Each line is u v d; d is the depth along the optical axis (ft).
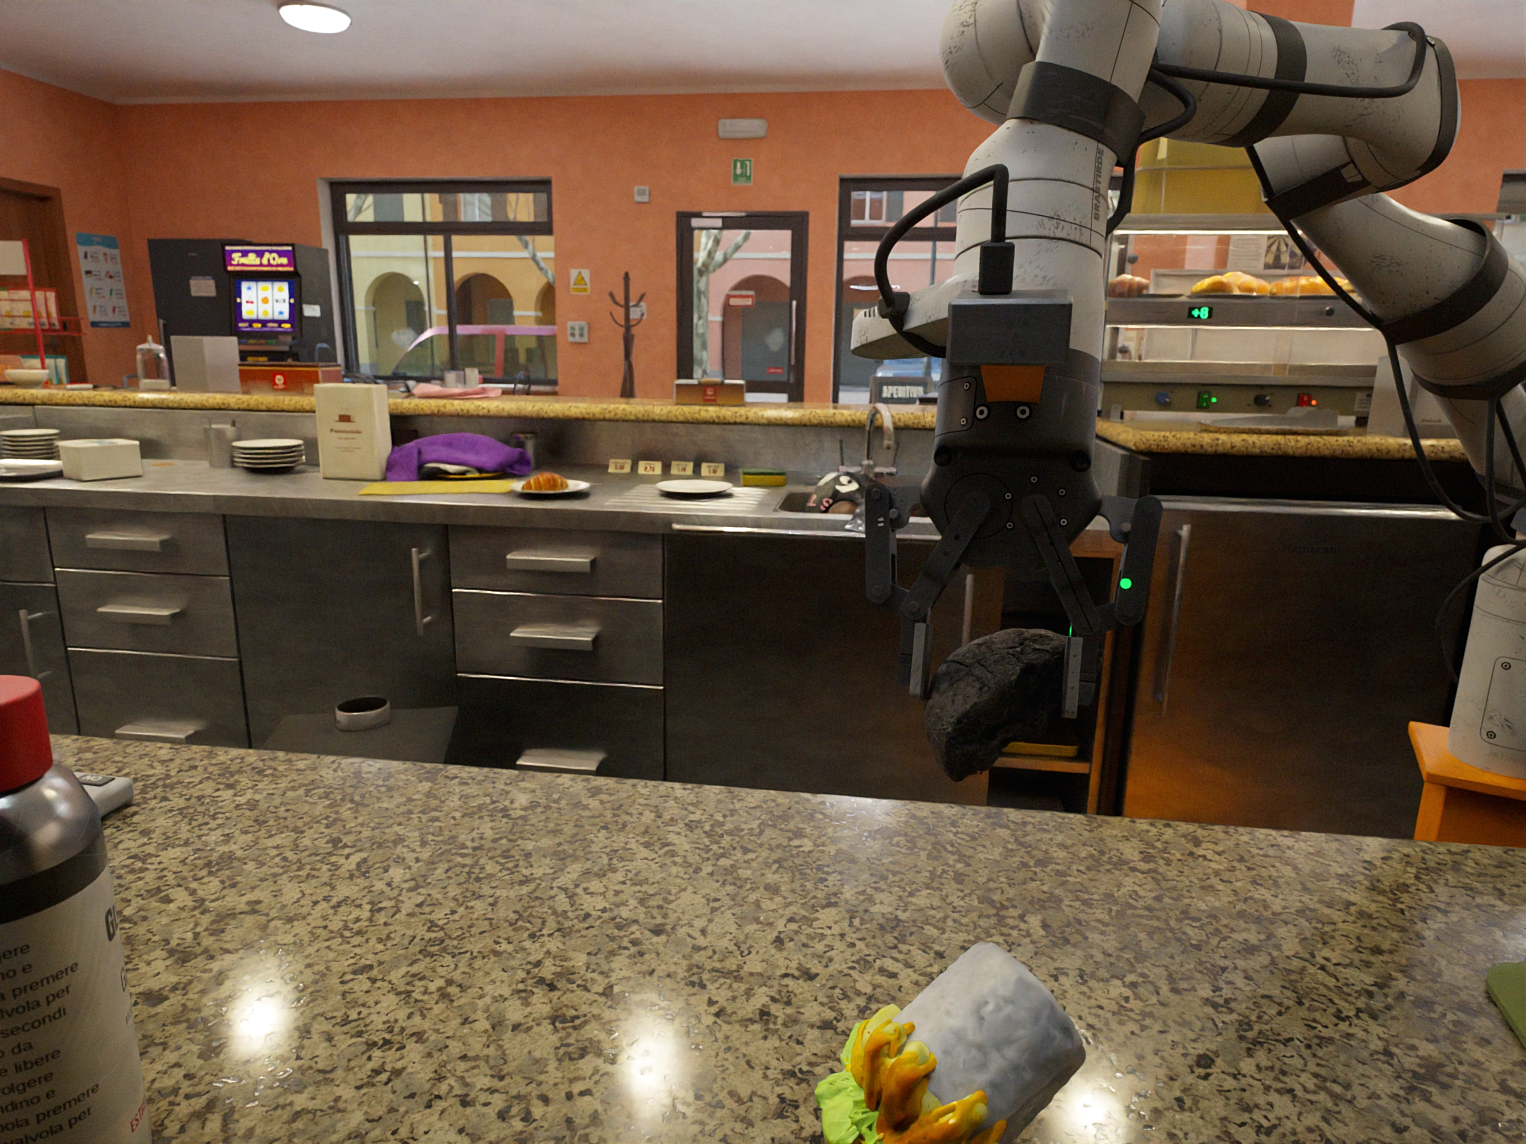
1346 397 6.016
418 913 1.533
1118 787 5.774
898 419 6.725
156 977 1.370
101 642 6.458
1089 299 1.409
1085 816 1.889
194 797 1.906
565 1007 1.322
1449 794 2.894
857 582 5.625
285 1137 1.100
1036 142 1.403
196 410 7.458
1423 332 2.340
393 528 5.958
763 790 1.978
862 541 5.493
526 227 24.159
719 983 1.377
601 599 5.874
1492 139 20.421
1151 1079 1.209
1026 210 1.403
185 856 1.690
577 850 1.731
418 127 23.487
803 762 5.936
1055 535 1.425
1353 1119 1.151
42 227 22.866
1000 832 1.821
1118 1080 1.206
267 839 1.752
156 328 25.657
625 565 5.802
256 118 23.990
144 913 1.521
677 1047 1.250
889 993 1.362
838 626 5.703
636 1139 1.105
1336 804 5.536
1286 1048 1.267
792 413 6.831
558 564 5.741
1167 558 5.350
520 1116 1.135
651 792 1.959
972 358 1.105
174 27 18.646
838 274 23.442
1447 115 1.941
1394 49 1.858
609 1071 1.207
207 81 22.559
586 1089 1.178
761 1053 1.242
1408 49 1.882
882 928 1.514
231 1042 1.246
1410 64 1.877
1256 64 1.657
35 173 22.236
